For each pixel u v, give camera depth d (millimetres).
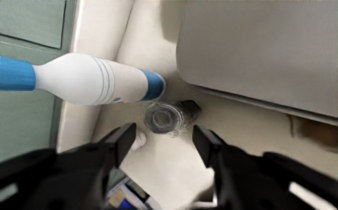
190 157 235
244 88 92
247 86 88
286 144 161
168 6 211
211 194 225
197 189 238
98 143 55
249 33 63
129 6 242
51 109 270
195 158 230
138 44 255
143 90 175
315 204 156
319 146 146
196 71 98
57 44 210
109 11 221
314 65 58
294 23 55
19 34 172
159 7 220
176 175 258
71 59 109
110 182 978
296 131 154
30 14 169
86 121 346
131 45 265
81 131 356
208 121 207
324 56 54
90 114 341
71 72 104
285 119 157
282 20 56
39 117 261
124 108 307
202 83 116
